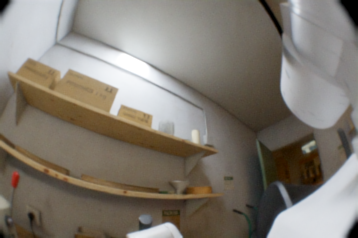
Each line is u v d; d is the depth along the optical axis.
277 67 1.123
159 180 0.809
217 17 0.800
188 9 0.764
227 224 0.966
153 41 1.040
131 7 0.726
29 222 0.172
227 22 0.825
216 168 1.209
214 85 1.504
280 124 2.074
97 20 0.769
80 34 0.844
